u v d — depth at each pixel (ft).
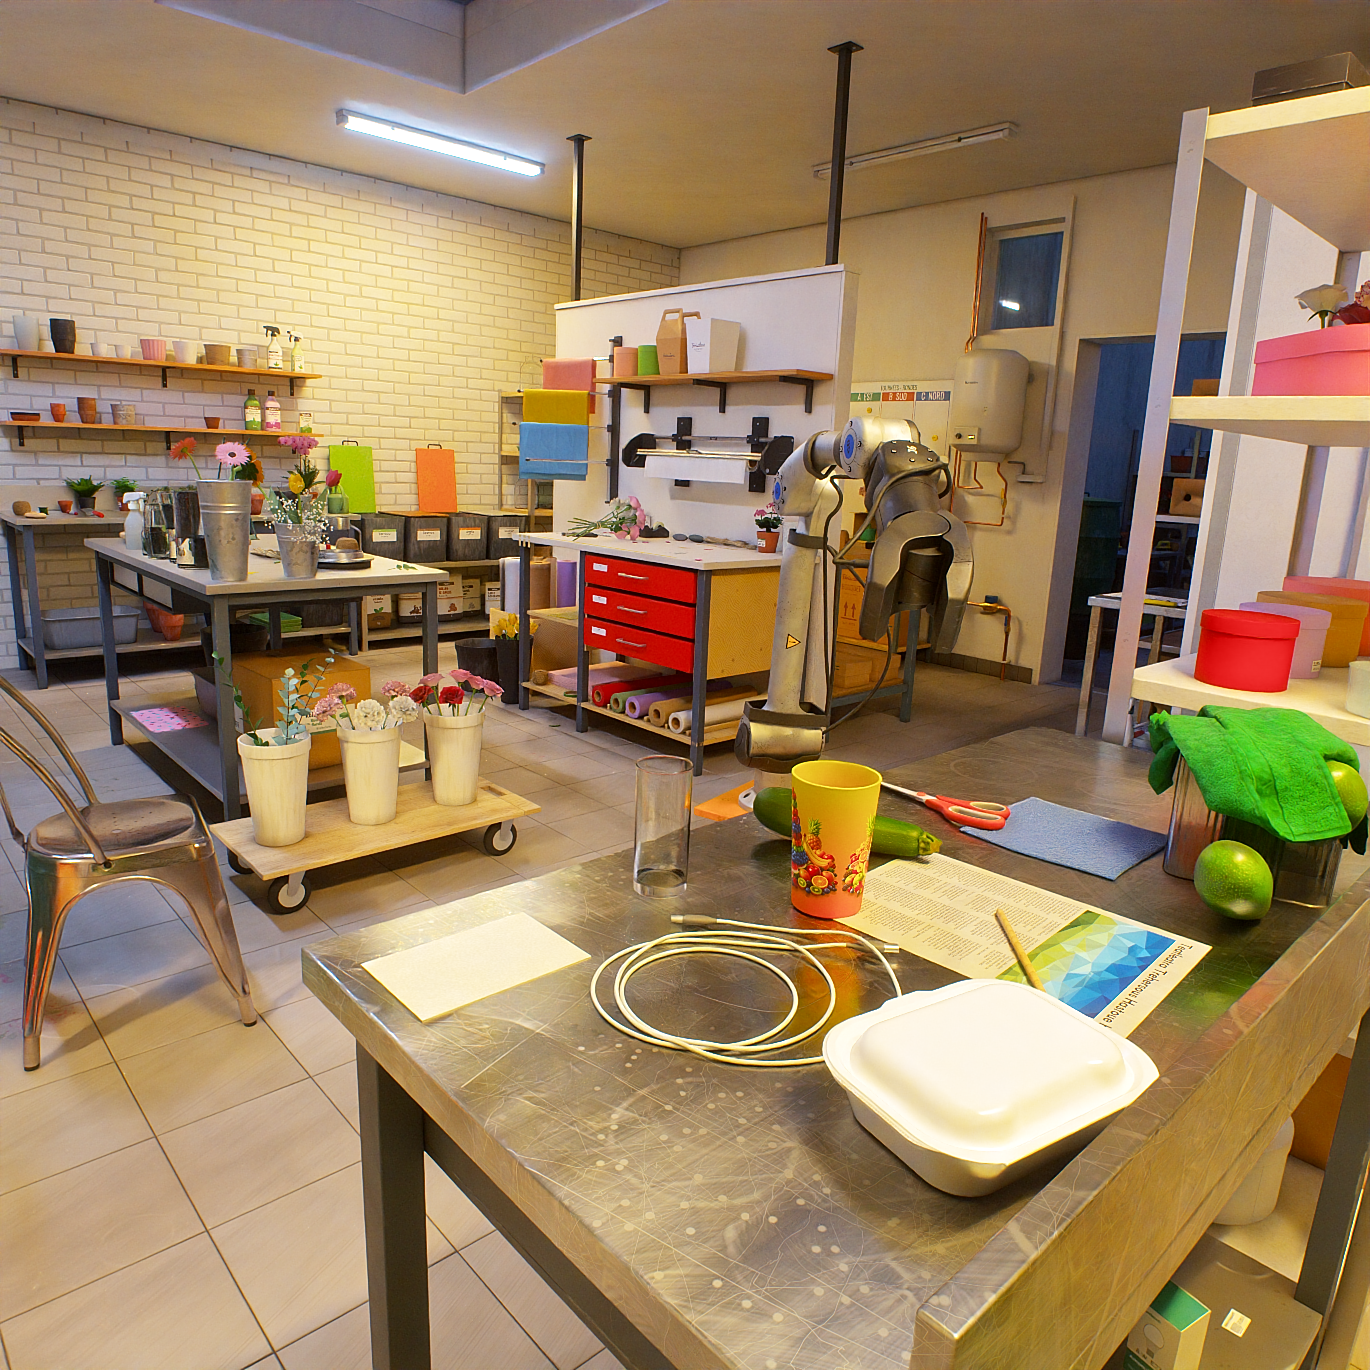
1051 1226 1.282
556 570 18.378
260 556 11.785
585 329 17.583
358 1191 5.635
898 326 21.593
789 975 2.541
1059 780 4.268
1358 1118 4.058
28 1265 4.968
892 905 2.969
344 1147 5.989
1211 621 4.793
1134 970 2.630
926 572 2.872
